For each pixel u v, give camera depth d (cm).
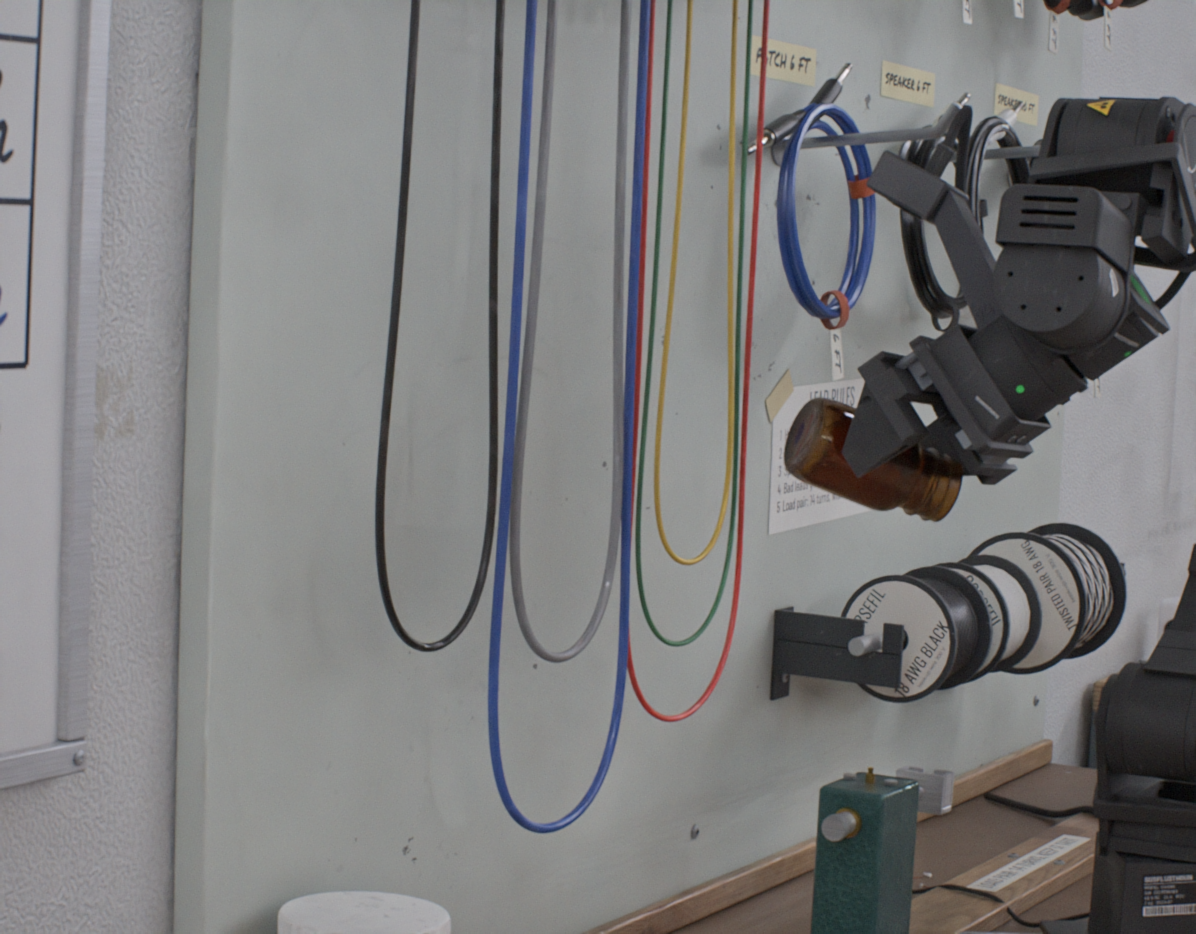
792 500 183.0
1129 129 135.6
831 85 176.1
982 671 189.7
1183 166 133.8
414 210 139.7
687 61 154.5
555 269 152.8
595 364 157.8
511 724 152.8
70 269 118.3
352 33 133.4
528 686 154.2
